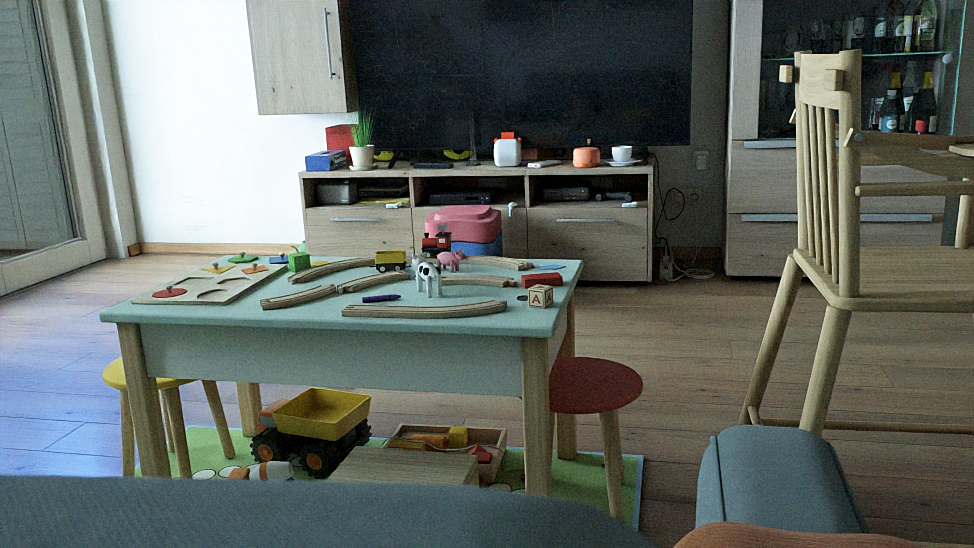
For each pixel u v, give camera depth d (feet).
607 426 5.234
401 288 5.479
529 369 4.723
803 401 7.161
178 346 5.300
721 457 2.321
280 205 13.586
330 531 0.610
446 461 5.521
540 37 10.914
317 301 5.264
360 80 11.643
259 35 11.686
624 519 5.435
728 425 6.771
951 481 5.759
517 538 0.600
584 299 10.458
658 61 10.650
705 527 1.803
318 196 11.839
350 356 5.026
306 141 13.180
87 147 13.586
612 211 10.653
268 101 11.919
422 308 4.878
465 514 0.625
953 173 3.690
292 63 11.682
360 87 11.670
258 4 11.568
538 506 0.646
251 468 6.366
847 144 3.738
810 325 9.099
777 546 1.705
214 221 13.953
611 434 5.242
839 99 3.841
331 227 11.640
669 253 11.737
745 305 9.913
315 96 11.732
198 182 13.827
